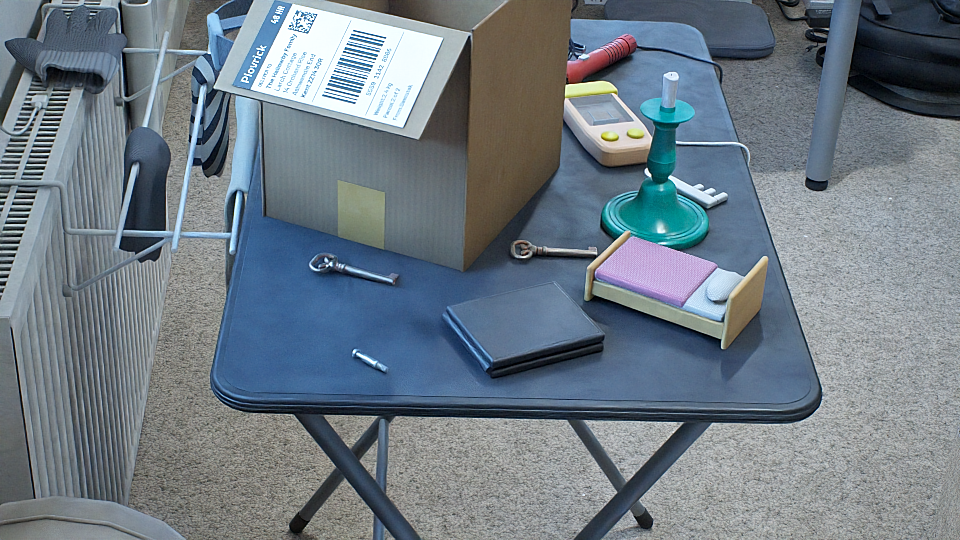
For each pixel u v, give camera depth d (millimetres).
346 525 2254
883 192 3133
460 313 1356
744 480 2372
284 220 1507
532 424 2466
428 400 1282
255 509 2274
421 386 1297
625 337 1367
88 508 1264
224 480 2325
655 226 1499
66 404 1617
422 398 1284
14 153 1589
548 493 2329
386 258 1460
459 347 1345
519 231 1509
